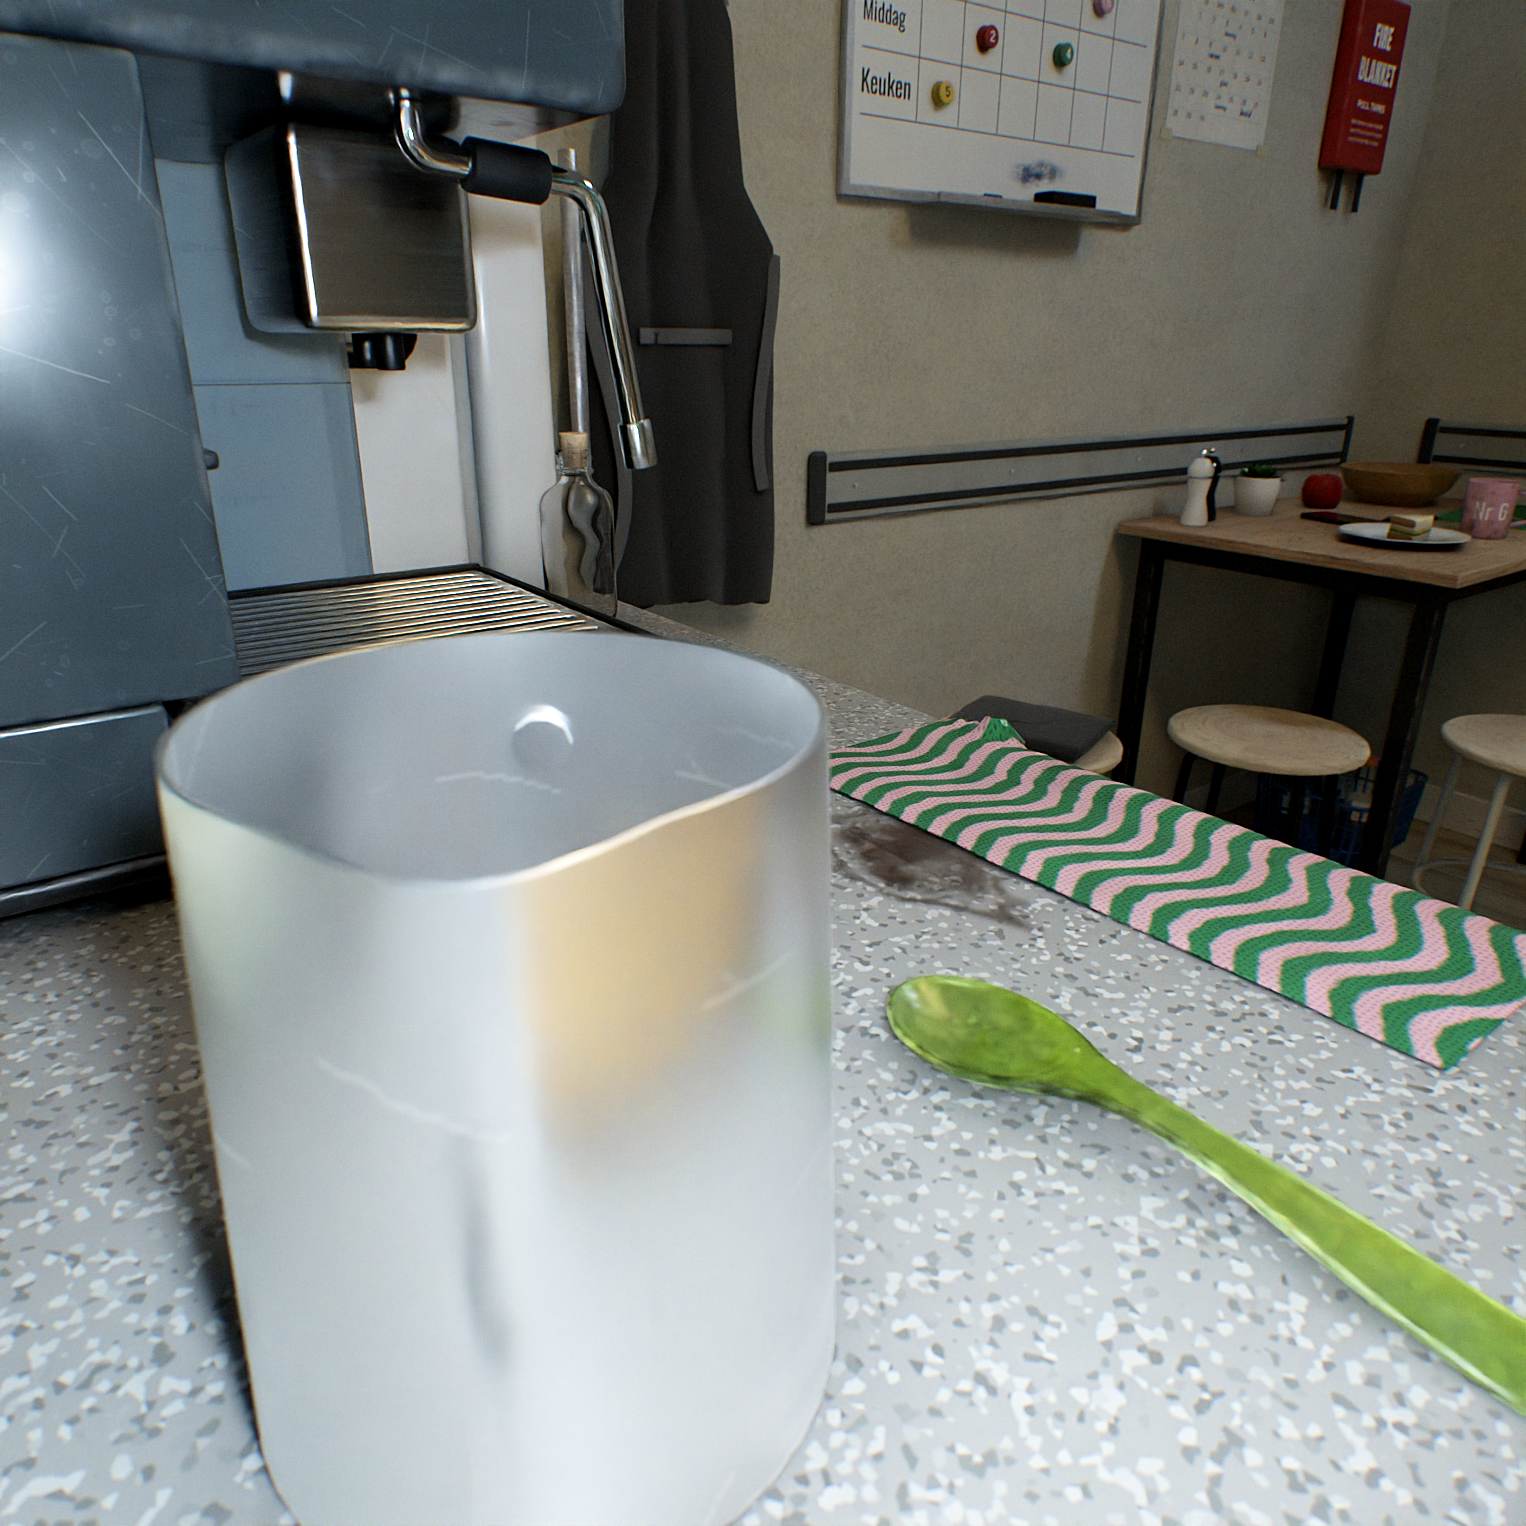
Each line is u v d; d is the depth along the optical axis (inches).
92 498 10.63
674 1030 4.68
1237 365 85.80
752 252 55.28
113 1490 6.06
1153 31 69.37
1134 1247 7.74
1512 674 95.00
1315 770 66.81
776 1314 5.72
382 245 13.78
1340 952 11.37
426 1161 4.33
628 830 7.61
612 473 54.35
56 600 10.70
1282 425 91.15
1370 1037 10.09
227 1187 5.36
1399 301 95.99
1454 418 94.47
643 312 52.76
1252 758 67.81
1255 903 12.26
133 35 9.86
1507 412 91.27
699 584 58.89
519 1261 4.56
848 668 70.41
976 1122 8.95
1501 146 87.81
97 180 9.94
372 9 10.83
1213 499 81.54
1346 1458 6.29
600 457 53.78
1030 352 71.89
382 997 4.07
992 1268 7.55
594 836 7.67
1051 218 68.78
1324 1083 9.46
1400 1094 9.33
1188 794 99.89
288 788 6.45
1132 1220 7.97
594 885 4.14
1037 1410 6.55
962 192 64.04
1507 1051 9.91
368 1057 4.25
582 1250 4.68
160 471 10.90
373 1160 4.46
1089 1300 7.31
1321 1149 8.69
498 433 26.13
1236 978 11.00
